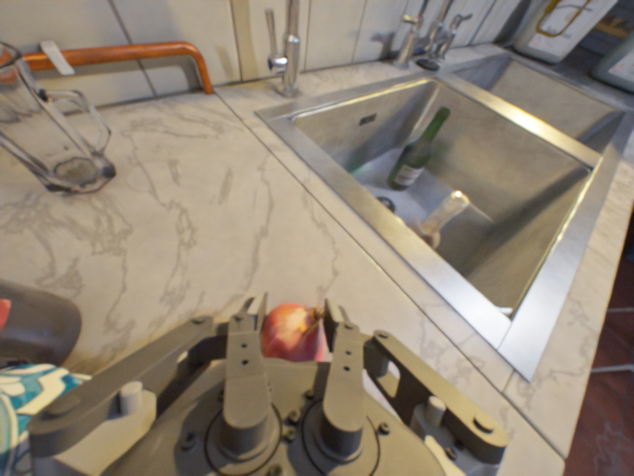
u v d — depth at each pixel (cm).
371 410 6.3
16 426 7.0
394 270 21.6
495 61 70.7
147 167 23.7
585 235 29.0
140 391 6.0
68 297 15.9
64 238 18.1
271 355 12.2
